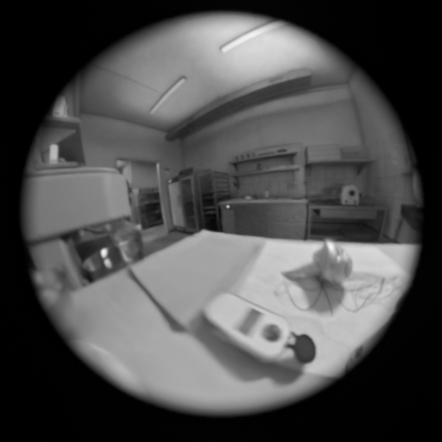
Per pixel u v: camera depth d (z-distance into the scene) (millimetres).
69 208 218
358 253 182
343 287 121
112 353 57
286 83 1161
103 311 110
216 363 69
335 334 65
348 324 68
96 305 116
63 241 215
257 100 1930
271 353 63
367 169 1167
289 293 150
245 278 210
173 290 175
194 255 304
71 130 349
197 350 84
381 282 89
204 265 254
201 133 3001
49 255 161
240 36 588
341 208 1181
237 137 2479
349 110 1064
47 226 155
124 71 768
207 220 2816
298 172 1967
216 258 281
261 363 64
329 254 139
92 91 793
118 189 389
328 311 97
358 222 1442
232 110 2323
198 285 184
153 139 2630
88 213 275
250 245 326
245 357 73
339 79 860
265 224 1914
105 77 705
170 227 3345
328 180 1670
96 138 1450
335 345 55
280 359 63
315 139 1616
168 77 1148
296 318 105
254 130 2223
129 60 641
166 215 3209
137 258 444
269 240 369
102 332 77
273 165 2212
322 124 1452
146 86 1193
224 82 1434
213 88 1569
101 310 110
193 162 3388
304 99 1462
